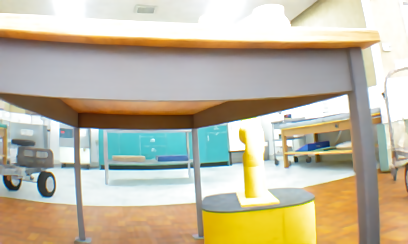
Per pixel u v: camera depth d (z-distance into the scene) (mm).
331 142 4911
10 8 5179
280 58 579
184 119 1838
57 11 5429
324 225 1558
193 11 5793
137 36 485
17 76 441
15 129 5463
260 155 1357
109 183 3830
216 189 3361
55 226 1590
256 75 554
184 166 6143
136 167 5878
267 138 7114
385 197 1880
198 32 515
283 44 563
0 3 4961
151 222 1927
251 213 1092
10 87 431
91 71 480
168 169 6034
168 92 502
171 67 519
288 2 5690
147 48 520
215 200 1331
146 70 506
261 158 1356
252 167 1328
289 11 6093
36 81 448
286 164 4895
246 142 1368
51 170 4782
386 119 3498
